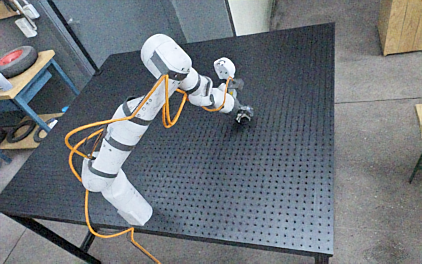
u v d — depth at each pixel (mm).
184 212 1051
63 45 2429
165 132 1373
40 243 2301
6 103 2284
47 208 1269
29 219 1524
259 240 907
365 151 1999
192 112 1413
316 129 1124
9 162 3167
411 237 1576
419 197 1699
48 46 2491
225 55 1664
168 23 2187
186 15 1995
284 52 1516
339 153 2048
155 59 650
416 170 1659
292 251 877
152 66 662
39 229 1579
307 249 846
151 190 1164
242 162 1123
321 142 1078
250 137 1196
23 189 1403
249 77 1463
